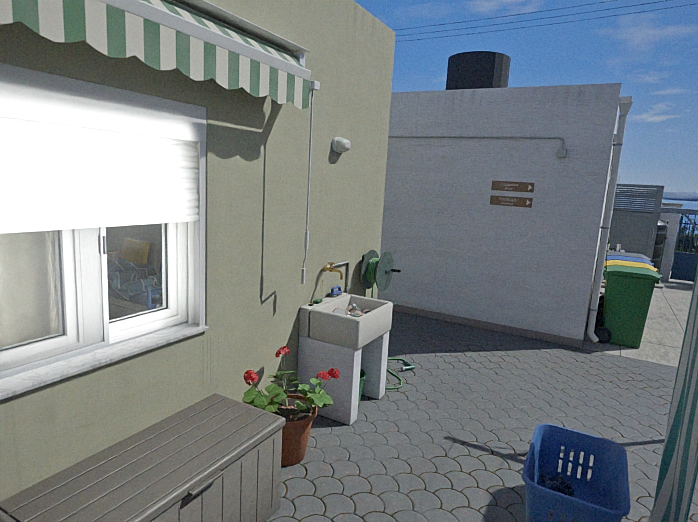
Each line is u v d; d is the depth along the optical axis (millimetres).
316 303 3640
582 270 5368
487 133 5693
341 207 3900
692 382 1938
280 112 3037
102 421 2193
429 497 2711
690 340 2131
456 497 2725
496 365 4789
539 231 5542
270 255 3145
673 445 2164
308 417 2865
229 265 2808
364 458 3055
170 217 2397
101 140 2075
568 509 1787
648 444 3430
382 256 4222
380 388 3873
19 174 1781
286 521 2458
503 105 5563
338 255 3963
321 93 3420
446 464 3042
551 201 5438
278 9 2888
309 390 2805
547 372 4681
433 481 2860
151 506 1760
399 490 2758
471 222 5922
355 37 3735
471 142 5799
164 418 2521
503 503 2696
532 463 2090
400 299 6542
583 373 4710
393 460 3052
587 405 4004
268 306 3200
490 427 3543
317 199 3561
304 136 3305
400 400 3898
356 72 3822
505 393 4147
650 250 9205
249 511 2305
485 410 3808
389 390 4073
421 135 6100
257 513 2365
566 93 5225
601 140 5116
